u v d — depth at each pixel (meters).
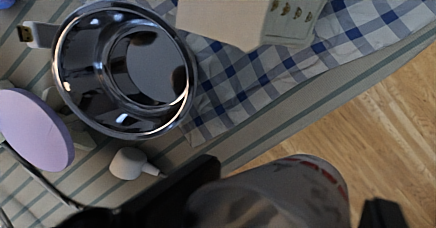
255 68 0.221
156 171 0.254
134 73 0.235
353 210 1.232
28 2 0.233
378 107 1.049
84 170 0.290
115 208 0.303
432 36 0.194
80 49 0.199
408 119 1.048
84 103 0.204
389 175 1.143
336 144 1.130
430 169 1.106
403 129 1.064
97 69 0.230
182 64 0.226
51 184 0.305
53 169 0.225
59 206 0.316
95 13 0.167
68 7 0.229
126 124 0.215
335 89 0.218
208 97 0.237
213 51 0.222
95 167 0.287
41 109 0.204
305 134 1.136
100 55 0.227
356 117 1.076
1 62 0.258
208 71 0.229
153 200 0.055
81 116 0.198
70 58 0.193
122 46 0.227
